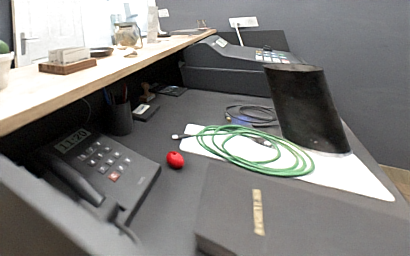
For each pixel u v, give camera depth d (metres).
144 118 0.579
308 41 1.227
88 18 2.771
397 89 1.020
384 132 1.033
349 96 1.113
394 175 0.999
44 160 0.358
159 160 0.419
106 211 0.279
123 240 0.112
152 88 0.834
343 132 0.399
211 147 0.444
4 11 1.870
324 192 0.316
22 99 0.297
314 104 0.411
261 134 0.459
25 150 0.449
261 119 0.543
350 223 0.251
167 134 0.511
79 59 0.475
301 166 0.365
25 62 1.680
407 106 0.998
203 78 0.800
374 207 0.287
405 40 1.017
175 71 1.115
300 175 0.348
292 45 1.268
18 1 1.758
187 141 0.472
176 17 1.715
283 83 0.444
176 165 0.388
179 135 0.486
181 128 0.534
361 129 1.079
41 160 0.361
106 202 0.292
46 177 0.357
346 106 1.116
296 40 1.259
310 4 1.234
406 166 0.986
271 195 0.298
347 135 0.451
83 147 0.429
